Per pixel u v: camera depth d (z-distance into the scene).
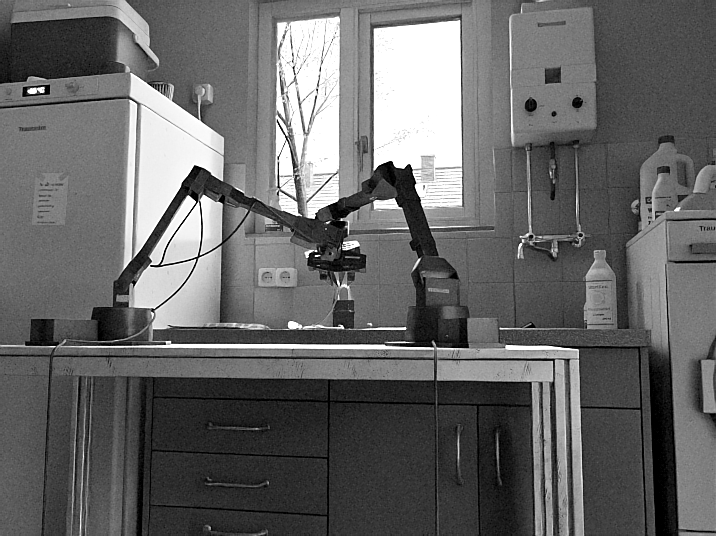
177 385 1.836
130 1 2.669
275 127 2.623
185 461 1.809
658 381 1.695
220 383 1.810
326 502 1.717
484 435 1.650
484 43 2.443
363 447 1.710
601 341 1.575
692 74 2.188
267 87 2.610
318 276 2.387
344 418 1.728
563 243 2.218
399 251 2.333
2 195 1.906
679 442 1.539
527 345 1.610
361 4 2.560
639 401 1.582
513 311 2.231
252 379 1.791
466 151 2.452
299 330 1.735
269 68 2.616
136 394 1.860
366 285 2.348
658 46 2.219
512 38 2.155
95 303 1.809
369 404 1.718
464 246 2.286
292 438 1.752
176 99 2.582
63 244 1.848
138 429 1.867
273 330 1.750
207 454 1.798
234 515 1.765
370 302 2.337
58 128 1.888
